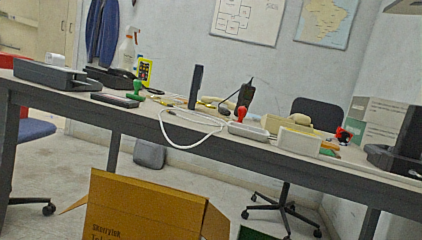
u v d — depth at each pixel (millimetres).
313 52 2116
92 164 2100
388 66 1620
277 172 641
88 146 2461
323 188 625
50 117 3085
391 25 1732
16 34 4512
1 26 4536
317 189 628
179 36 2300
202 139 586
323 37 2082
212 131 636
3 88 743
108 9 2302
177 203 1022
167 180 2124
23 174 1735
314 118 1971
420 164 603
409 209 598
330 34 2070
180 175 2285
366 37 2036
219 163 2373
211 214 1233
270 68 2191
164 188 1015
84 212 1474
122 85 987
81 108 653
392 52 1619
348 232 1637
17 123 789
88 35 2409
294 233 1792
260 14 2147
